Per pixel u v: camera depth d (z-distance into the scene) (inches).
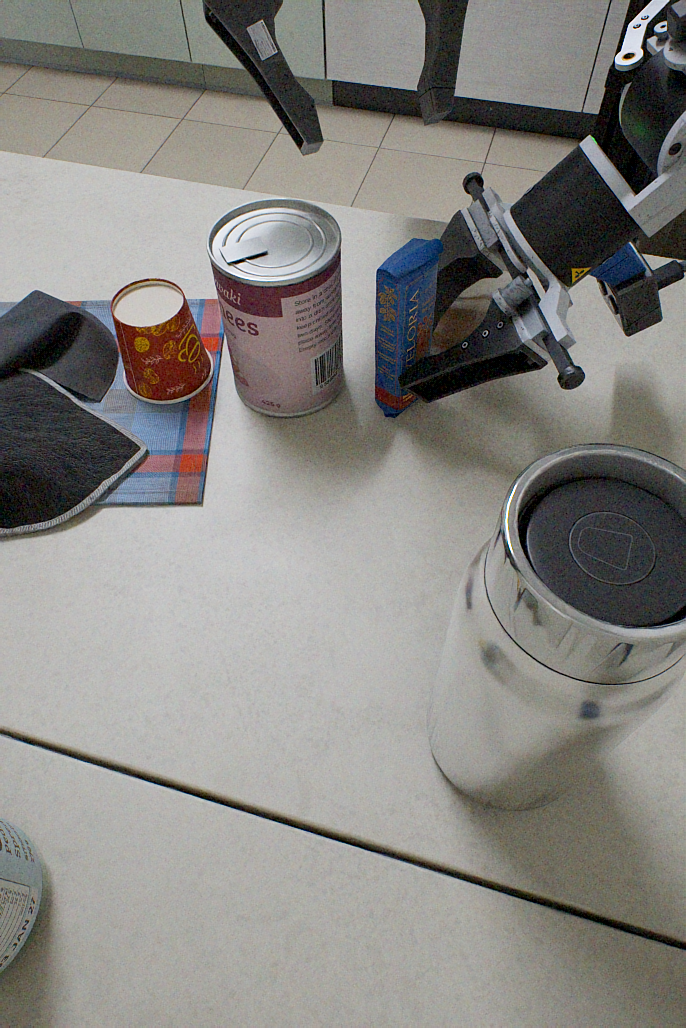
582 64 70.29
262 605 15.35
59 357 18.87
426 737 13.74
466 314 20.40
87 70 88.14
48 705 14.18
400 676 14.43
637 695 8.28
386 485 17.08
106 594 15.55
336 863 12.54
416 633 14.95
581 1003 11.37
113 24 80.06
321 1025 11.26
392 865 12.51
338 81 80.81
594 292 20.86
